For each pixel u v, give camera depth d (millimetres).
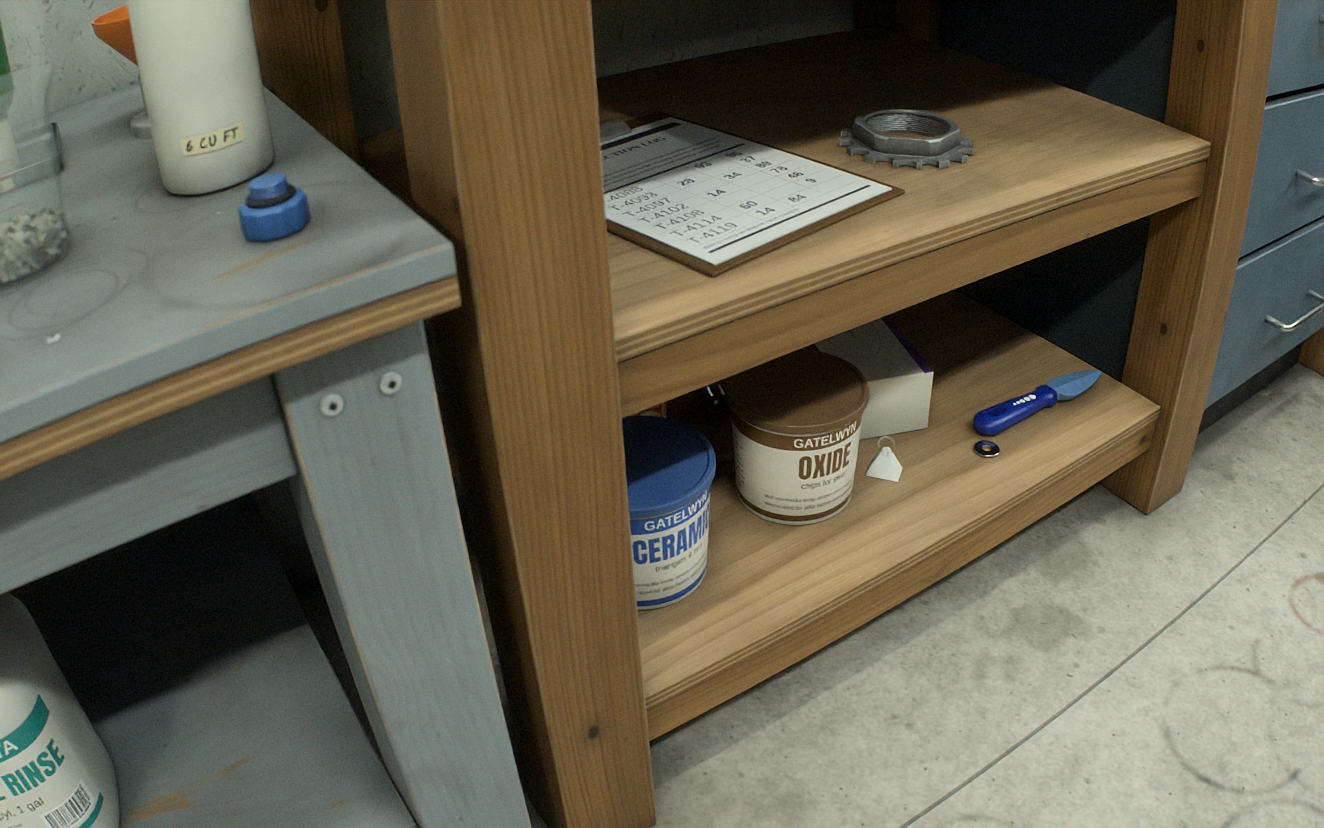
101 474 511
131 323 480
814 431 973
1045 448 1134
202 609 1003
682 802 969
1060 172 908
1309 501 1269
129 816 785
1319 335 1508
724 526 1054
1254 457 1358
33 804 677
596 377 661
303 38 938
